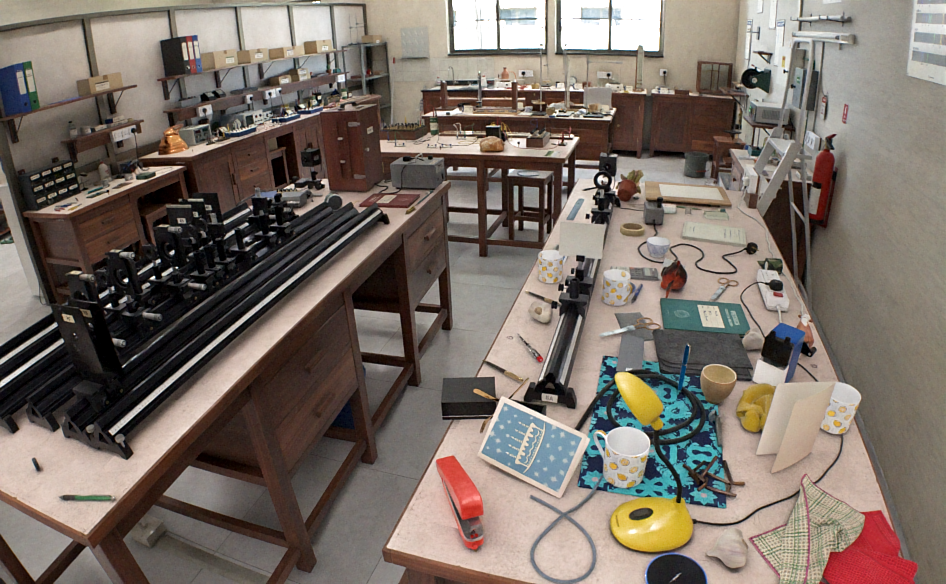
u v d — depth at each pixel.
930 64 1.673
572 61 7.340
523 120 5.364
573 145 4.057
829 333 2.774
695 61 6.832
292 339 1.559
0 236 5.573
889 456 1.857
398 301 2.608
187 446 1.148
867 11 2.279
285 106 6.223
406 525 0.922
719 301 1.610
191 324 1.456
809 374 1.251
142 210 4.151
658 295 1.660
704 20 6.555
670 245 2.020
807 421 0.938
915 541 1.515
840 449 1.005
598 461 1.041
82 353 1.107
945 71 1.560
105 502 0.947
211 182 4.542
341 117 2.638
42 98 3.436
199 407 1.229
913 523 1.559
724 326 1.454
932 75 1.665
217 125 5.343
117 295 1.479
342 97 7.040
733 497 0.933
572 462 0.965
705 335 1.410
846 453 0.997
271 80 5.959
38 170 3.417
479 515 0.848
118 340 1.277
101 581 1.679
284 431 1.595
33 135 3.424
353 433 2.242
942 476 1.438
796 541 0.806
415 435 2.438
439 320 3.075
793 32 3.541
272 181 5.351
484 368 1.349
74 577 1.677
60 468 1.023
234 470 1.625
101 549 0.924
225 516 1.830
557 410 1.192
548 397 1.200
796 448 0.966
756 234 2.107
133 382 1.235
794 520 0.842
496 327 3.272
